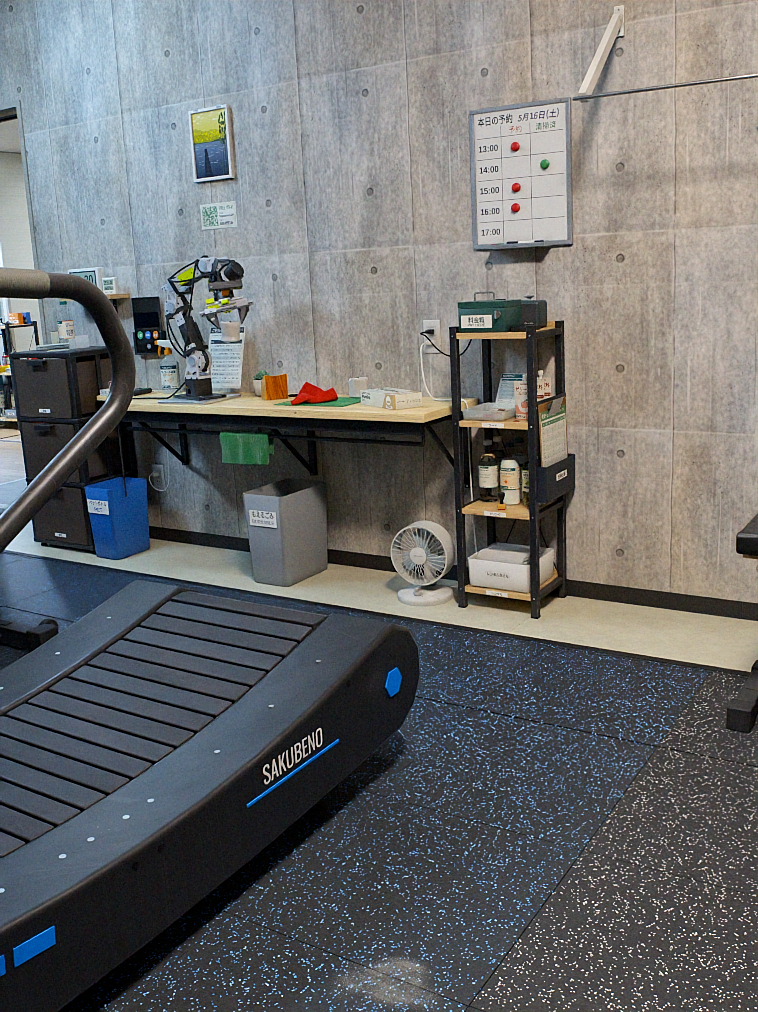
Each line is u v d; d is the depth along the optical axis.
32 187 4.516
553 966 1.638
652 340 3.143
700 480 3.160
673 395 3.146
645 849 1.957
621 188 3.087
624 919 1.747
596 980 1.598
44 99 4.352
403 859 1.971
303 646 2.205
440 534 3.458
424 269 3.525
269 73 3.689
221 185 3.927
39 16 4.259
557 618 3.283
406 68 3.386
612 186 3.100
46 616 3.563
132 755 1.911
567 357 3.310
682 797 2.141
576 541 3.443
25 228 8.747
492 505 3.363
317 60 3.566
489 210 3.329
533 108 3.168
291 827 2.108
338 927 1.770
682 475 3.188
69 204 4.410
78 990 1.496
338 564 4.027
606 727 2.490
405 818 2.122
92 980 1.520
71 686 2.208
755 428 3.031
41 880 1.499
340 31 3.490
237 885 1.910
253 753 1.856
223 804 1.762
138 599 2.551
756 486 3.068
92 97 4.195
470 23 3.227
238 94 3.786
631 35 2.963
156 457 4.464
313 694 2.025
